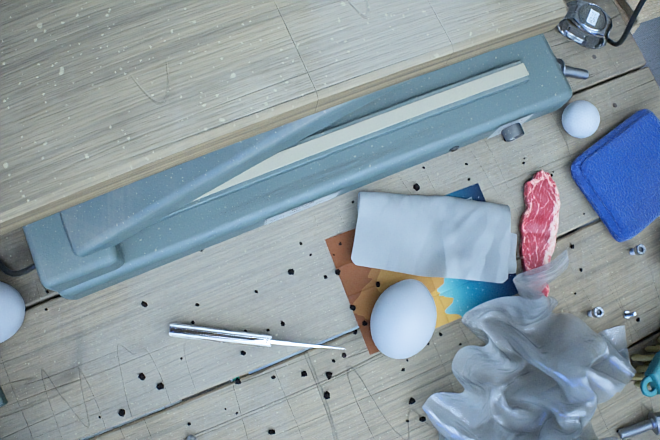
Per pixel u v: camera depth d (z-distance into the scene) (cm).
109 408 65.5
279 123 24.1
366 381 68.7
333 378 68.4
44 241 58.2
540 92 71.0
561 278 73.0
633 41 80.0
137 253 63.3
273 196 65.7
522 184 74.6
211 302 68.6
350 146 66.8
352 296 70.1
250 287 69.3
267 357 68.1
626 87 78.6
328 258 70.8
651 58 130.1
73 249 58.0
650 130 75.2
